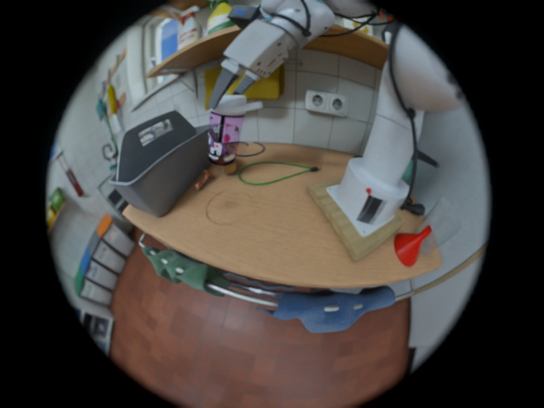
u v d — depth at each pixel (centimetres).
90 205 48.4
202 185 31.1
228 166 30.7
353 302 16.2
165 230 21.0
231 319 66.9
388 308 53.4
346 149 45.1
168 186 23.2
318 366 34.0
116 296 46.3
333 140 44.2
